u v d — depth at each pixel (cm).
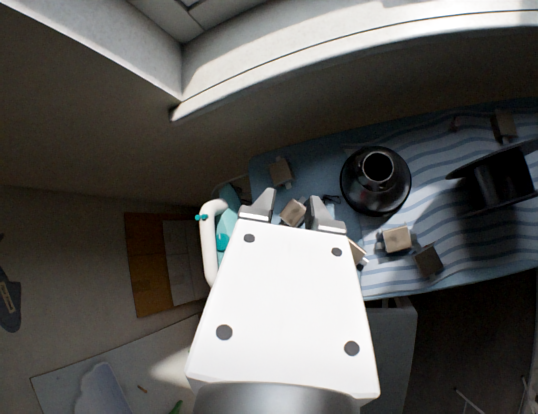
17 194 53.0
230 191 58.0
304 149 52.1
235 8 33.8
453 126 36.8
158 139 51.3
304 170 51.9
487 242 35.2
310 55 29.5
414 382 105.7
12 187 51.5
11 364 39.0
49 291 58.2
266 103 44.6
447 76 36.2
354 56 28.1
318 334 7.9
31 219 56.9
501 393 79.6
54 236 63.9
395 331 44.5
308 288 9.7
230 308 8.4
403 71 35.8
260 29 33.3
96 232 80.3
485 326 92.3
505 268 33.1
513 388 76.4
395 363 43.6
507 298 88.2
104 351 70.4
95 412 53.4
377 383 6.3
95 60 23.9
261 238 12.2
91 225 78.7
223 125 51.0
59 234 65.8
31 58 18.6
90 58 23.2
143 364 81.3
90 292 72.5
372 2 25.7
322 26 28.9
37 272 55.8
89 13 20.6
